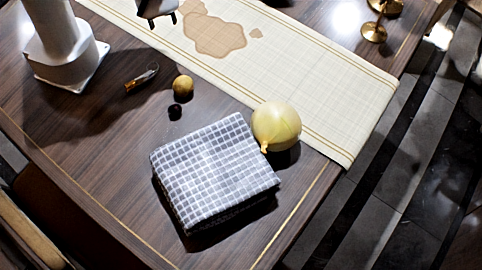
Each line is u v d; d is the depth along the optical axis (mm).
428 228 1457
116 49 863
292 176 744
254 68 845
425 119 1671
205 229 697
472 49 1868
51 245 637
